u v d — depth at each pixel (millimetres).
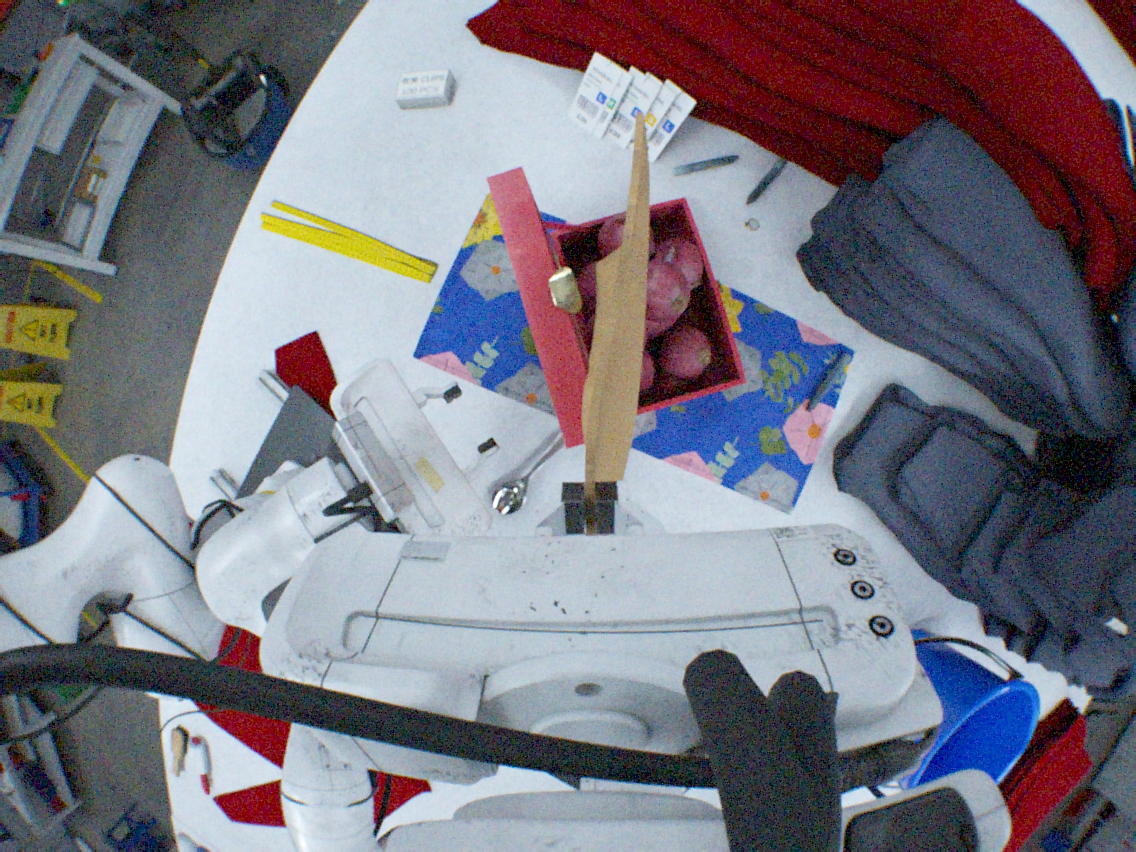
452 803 731
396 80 655
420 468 422
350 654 111
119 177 1431
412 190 666
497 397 676
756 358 647
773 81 435
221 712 750
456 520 421
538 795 69
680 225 606
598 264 406
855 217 470
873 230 442
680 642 116
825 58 379
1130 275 279
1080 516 396
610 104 584
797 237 631
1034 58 190
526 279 392
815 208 626
